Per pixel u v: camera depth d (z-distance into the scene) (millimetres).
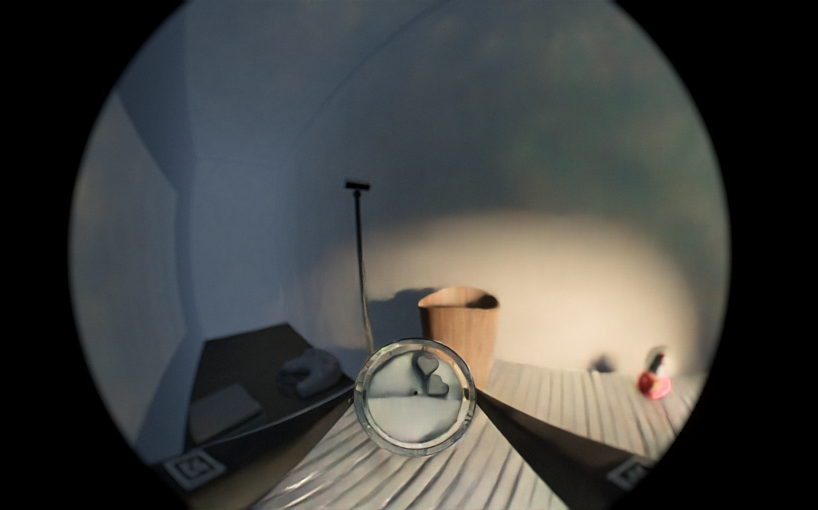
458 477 208
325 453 267
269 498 128
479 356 412
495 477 184
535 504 103
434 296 626
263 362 1607
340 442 302
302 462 230
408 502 162
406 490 187
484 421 336
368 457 272
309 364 1542
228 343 1882
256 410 803
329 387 1347
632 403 182
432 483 203
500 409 70
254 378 1303
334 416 78
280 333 2434
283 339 2241
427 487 195
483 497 149
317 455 256
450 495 167
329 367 1426
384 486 197
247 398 881
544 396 355
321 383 1310
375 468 240
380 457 267
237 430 642
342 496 173
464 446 276
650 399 155
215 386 1031
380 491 185
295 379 1406
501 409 70
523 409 346
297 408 1044
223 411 689
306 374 1507
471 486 182
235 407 761
